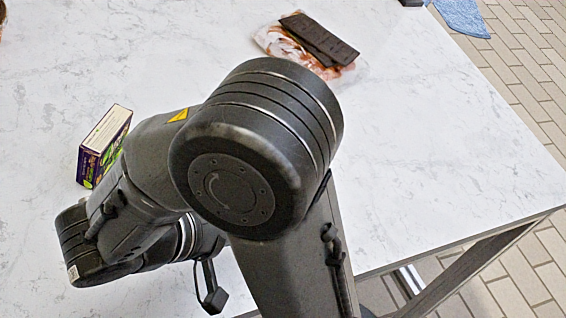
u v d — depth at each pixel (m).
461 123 1.069
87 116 0.777
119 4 0.949
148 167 0.362
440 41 1.237
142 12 0.957
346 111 0.975
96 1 0.934
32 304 0.595
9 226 0.640
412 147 0.974
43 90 0.780
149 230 0.413
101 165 0.681
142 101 0.829
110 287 0.636
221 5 1.046
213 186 0.327
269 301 0.389
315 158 0.324
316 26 1.004
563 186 1.053
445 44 1.236
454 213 0.905
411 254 0.819
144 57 0.889
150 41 0.918
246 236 0.349
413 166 0.944
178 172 0.334
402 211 0.868
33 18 0.860
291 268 0.363
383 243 0.815
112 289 0.635
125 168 0.384
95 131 0.675
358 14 1.192
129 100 0.822
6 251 0.621
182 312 0.646
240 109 0.311
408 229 0.849
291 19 1.005
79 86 0.806
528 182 1.024
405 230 0.845
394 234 0.833
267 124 0.306
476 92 1.156
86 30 0.883
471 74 1.194
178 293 0.659
